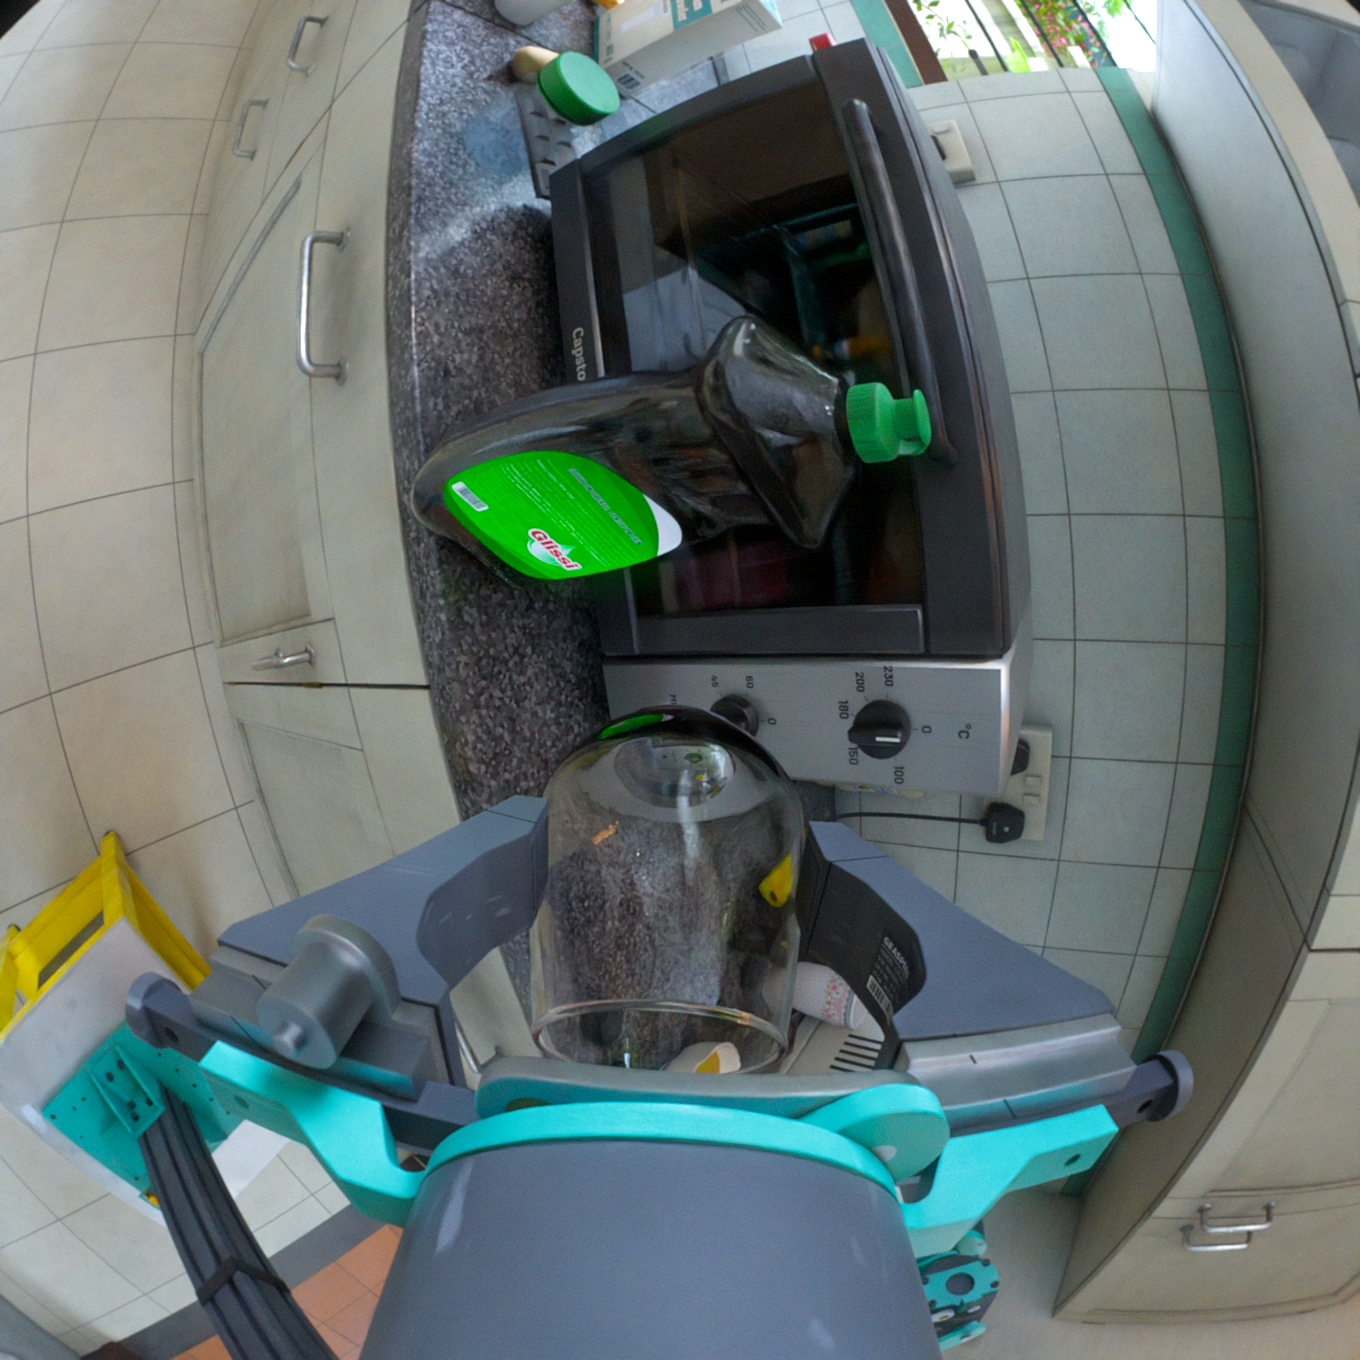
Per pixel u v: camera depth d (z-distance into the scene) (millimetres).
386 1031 67
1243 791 533
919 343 215
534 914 136
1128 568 563
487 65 270
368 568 377
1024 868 733
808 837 147
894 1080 53
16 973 378
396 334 300
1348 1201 199
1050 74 351
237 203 455
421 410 308
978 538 264
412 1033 68
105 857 555
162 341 628
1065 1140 57
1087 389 525
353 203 299
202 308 579
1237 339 383
